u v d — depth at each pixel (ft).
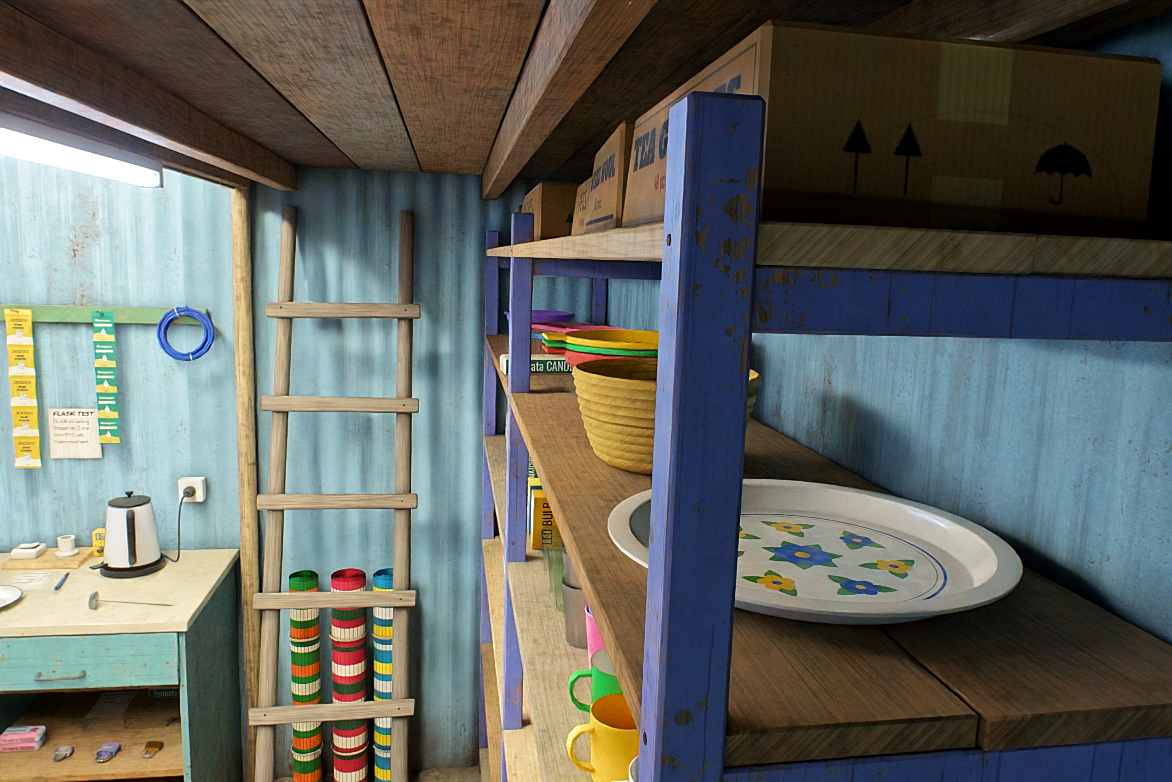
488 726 7.782
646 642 1.541
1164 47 2.008
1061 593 2.213
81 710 8.350
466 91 4.340
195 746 7.597
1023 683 1.717
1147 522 2.024
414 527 9.301
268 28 3.212
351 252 8.738
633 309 7.835
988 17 2.225
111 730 8.027
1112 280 1.487
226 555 8.763
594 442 3.385
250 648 8.976
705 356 1.365
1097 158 1.720
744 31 3.042
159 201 8.350
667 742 1.461
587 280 9.175
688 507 1.400
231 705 8.869
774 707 1.596
